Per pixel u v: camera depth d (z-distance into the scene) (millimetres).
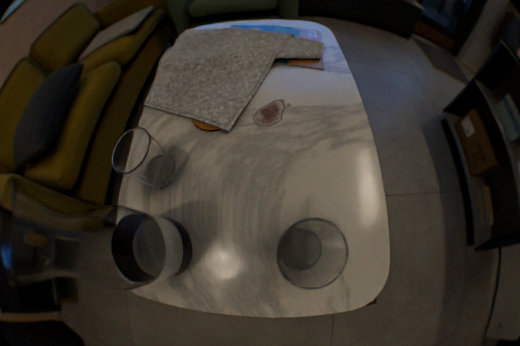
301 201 280
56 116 320
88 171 485
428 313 475
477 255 516
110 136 596
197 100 345
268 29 443
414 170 724
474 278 468
